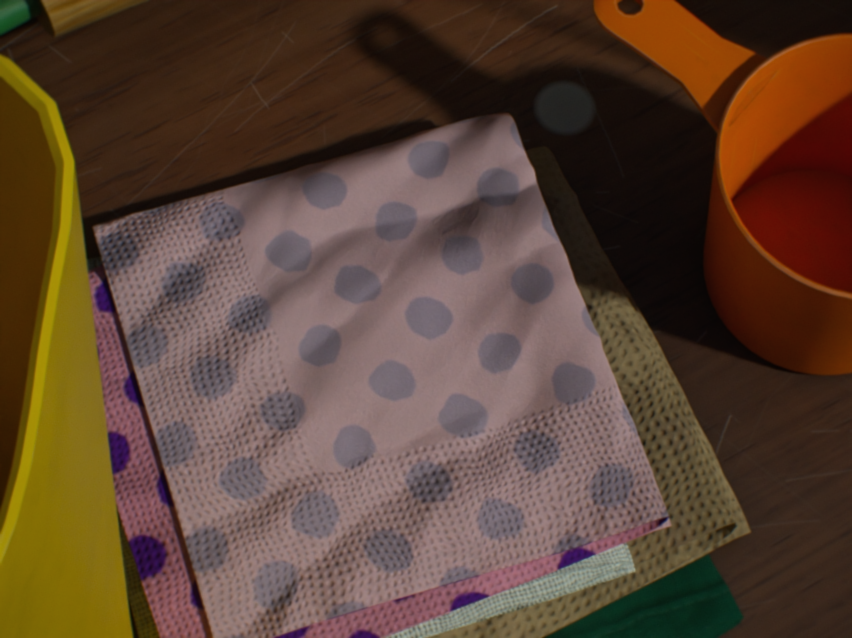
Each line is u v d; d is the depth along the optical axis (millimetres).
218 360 459
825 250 486
